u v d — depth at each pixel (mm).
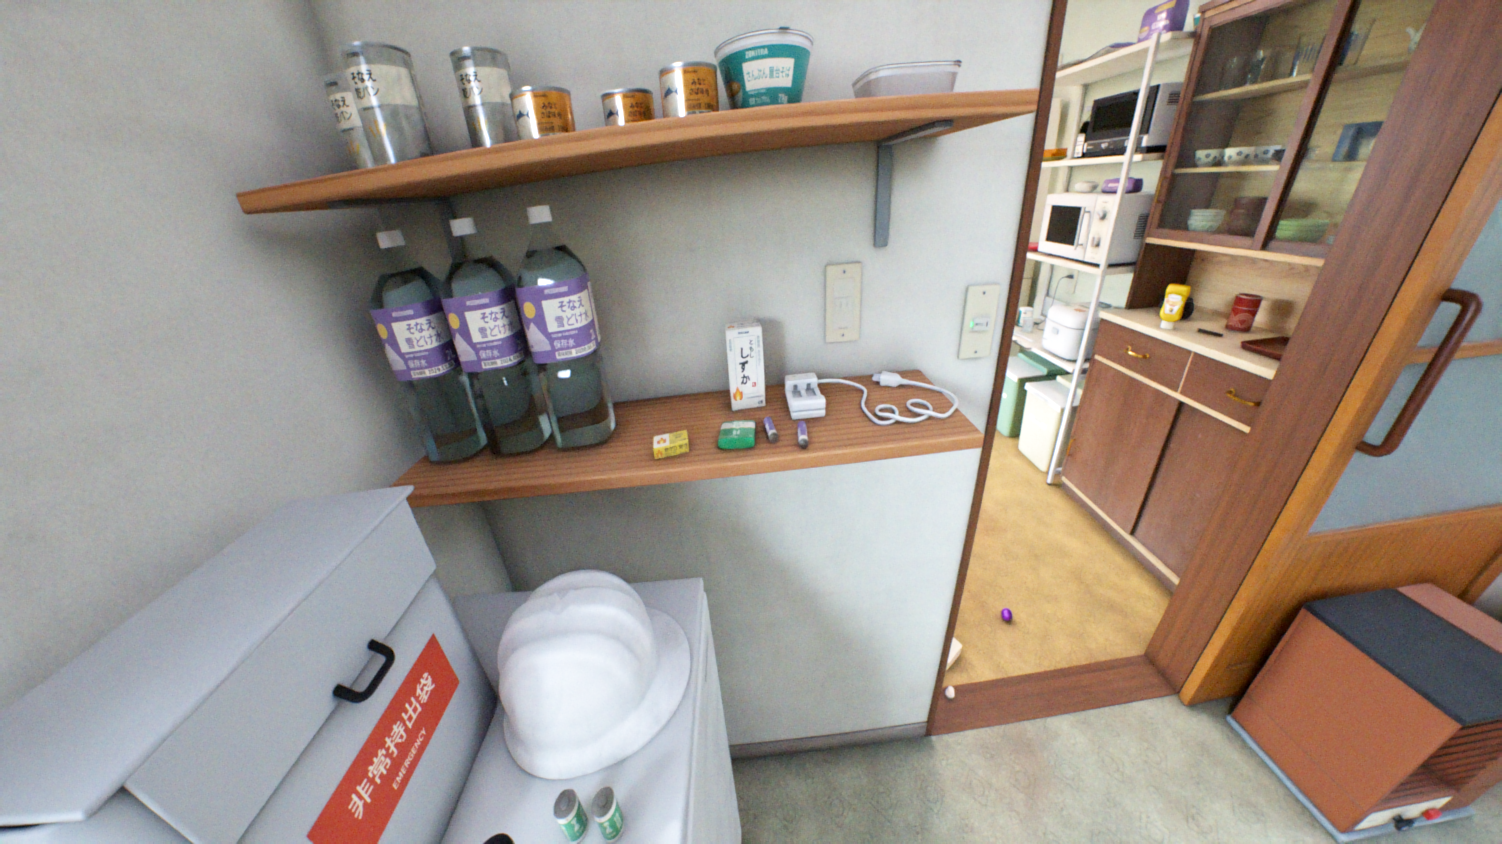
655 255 688
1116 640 1427
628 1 552
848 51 586
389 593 376
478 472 610
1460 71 648
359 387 591
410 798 381
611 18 559
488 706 518
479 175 447
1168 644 1278
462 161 415
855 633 1060
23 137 289
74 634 302
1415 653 837
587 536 907
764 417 673
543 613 487
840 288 713
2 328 276
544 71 579
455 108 590
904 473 874
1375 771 853
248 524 435
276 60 486
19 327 284
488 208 646
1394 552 1007
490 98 498
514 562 930
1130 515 1710
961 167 650
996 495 2167
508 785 459
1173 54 1620
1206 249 1422
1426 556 1021
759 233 681
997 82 605
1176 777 1075
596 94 594
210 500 401
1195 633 1188
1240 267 1513
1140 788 1067
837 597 1006
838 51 585
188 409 388
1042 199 2492
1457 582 1075
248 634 266
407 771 381
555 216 656
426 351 569
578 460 613
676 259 692
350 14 538
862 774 1190
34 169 294
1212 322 1549
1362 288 794
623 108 506
